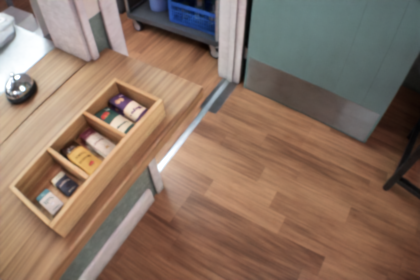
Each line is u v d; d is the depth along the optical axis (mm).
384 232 1304
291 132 1690
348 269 1208
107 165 488
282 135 1678
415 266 1179
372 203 1405
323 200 1431
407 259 1205
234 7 1509
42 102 635
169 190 1478
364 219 1355
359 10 1139
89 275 1129
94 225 477
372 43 1205
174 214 1400
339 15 1212
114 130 523
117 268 1232
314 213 1390
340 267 1217
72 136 549
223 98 1848
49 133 581
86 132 553
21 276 401
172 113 611
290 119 1748
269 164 1565
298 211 1400
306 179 1506
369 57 1260
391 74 1245
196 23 1992
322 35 1333
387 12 1067
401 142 1633
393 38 1127
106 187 509
